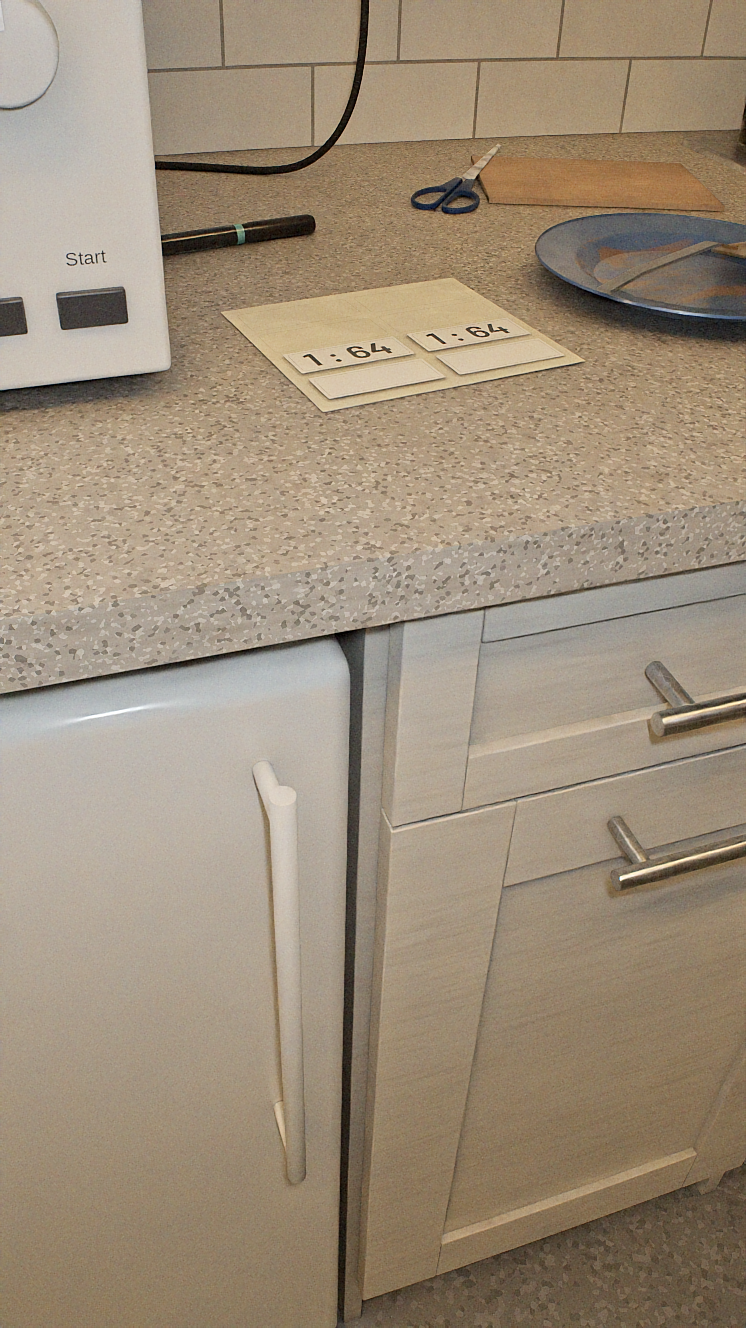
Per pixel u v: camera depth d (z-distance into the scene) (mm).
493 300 623
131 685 449
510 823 569
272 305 604
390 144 918
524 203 781
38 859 474
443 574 420
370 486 447
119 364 487
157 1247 741
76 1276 731
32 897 487
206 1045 605
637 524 437
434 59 892
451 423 495
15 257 444
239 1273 811
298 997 528
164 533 415
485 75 914
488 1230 921
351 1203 842
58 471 451
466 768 531
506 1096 785
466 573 424
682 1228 1085
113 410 497
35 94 390
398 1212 834
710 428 500
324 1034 637
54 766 444
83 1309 767
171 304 605
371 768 537
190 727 456
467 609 466
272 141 892
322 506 434
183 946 544
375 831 568
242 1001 589
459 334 574
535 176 830
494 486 450
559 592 446
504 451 475
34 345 469
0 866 469
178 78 839
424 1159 788
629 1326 1009
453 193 781
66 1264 715
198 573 394
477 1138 814
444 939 616
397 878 566
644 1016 778
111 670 397
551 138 956
